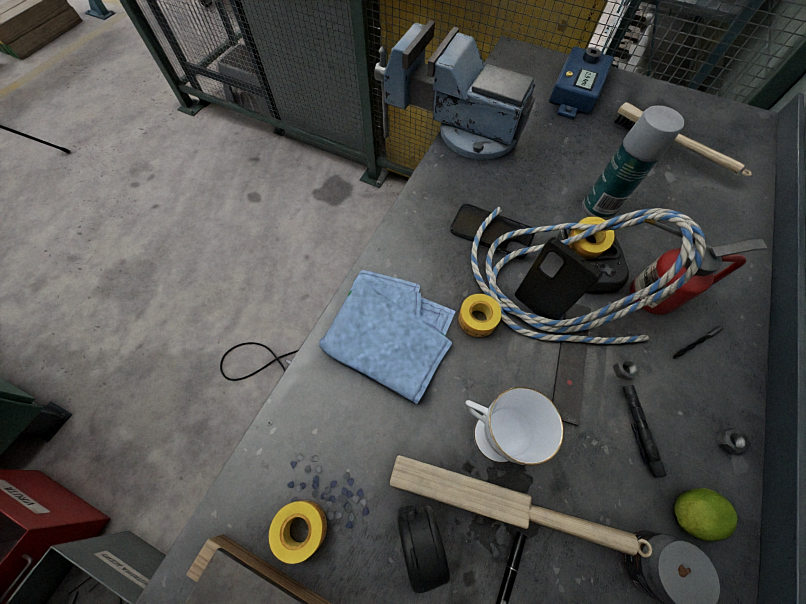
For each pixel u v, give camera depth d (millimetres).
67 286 1603
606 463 512
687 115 842
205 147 1990
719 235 691
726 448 518
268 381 1433
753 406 551
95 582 1015
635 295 498
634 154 568
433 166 758
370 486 495
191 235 1733
